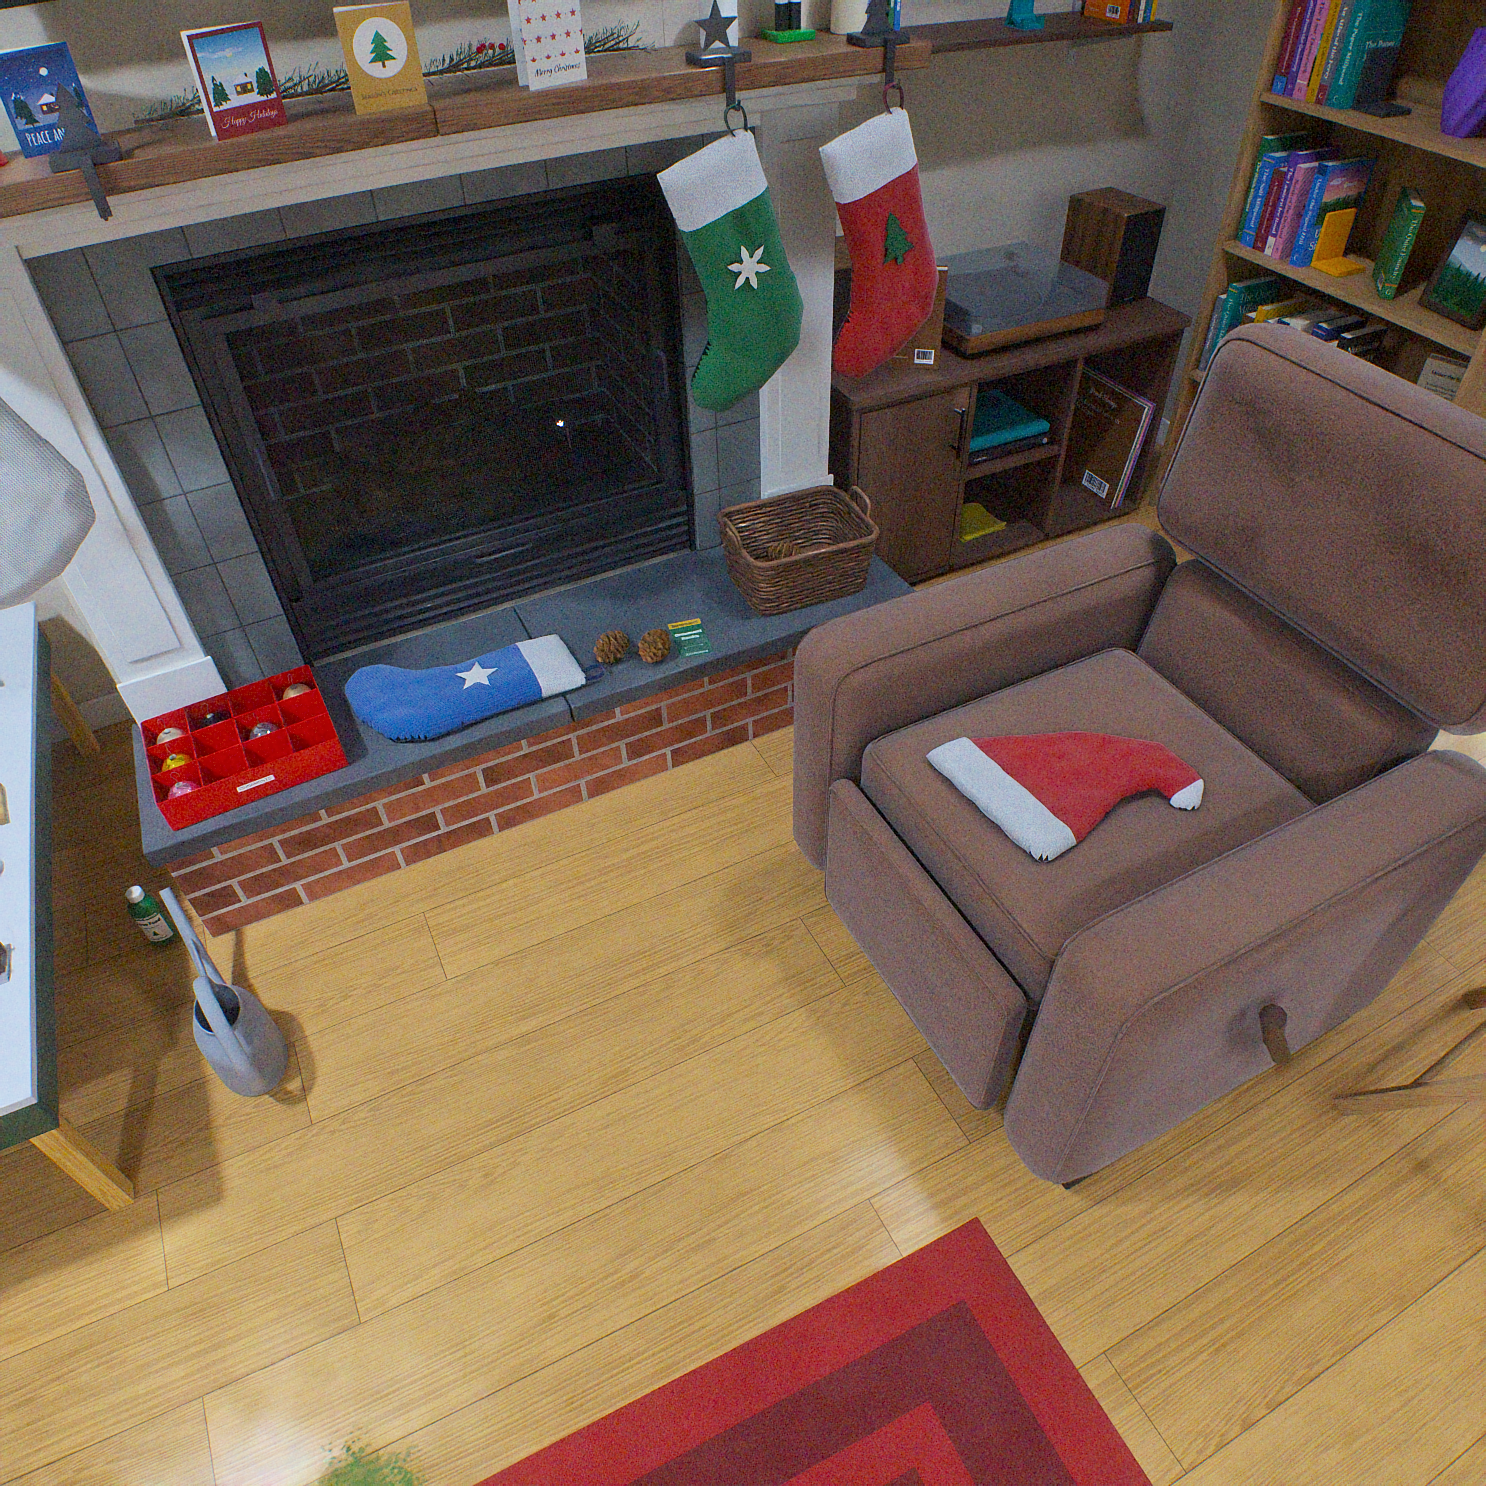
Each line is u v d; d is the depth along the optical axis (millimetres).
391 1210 1635
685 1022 1874
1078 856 1514
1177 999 1217
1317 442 1480
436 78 1583
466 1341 1492
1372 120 2115
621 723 2172
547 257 1837
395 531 2043
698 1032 1859
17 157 1359
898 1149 1693
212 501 1836
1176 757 1631
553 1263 1573
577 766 2192
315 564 2007
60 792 2326
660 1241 1595
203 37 1274
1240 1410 1397
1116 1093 1329
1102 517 2994
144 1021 1890
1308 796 1647
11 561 1505
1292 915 1277
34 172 1291
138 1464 1371
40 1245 1591
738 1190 1651
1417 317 2193
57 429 1609
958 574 2852
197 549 1877
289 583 2026
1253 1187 1626
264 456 1825
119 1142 1718
